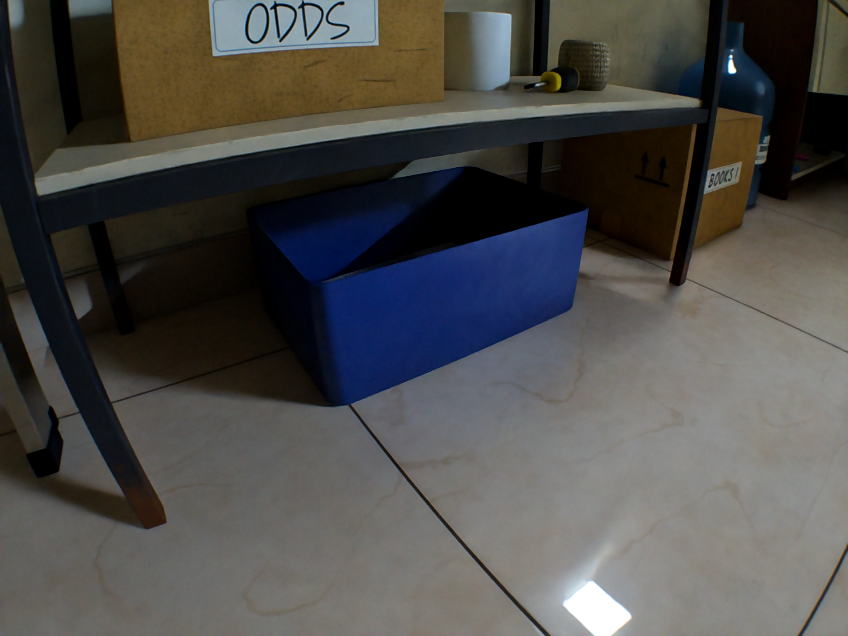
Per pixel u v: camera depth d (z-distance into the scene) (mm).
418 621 297
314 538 360
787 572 299
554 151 1070
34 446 358
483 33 567
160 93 328
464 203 868
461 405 521
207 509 376
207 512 373
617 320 679
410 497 406
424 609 306
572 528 371
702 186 703
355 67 416
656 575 321
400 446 464
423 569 338
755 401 502
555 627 289
